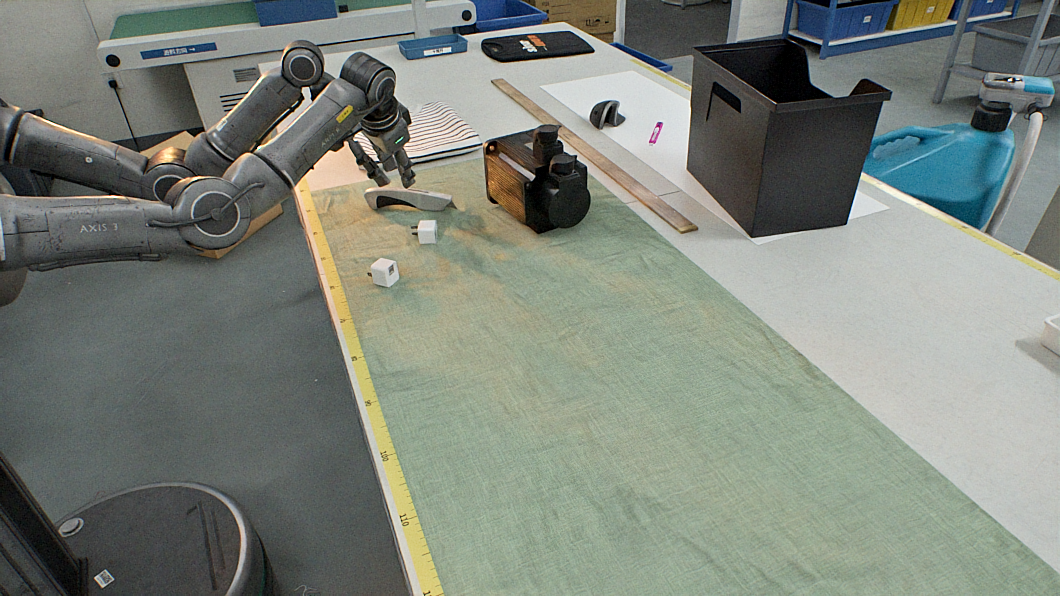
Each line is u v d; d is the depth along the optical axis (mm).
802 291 1066
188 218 865
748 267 1127
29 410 2144
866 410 850
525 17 3581
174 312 2559
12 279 919
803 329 988
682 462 790
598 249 1188
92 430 2063
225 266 2820
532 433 835
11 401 2182
